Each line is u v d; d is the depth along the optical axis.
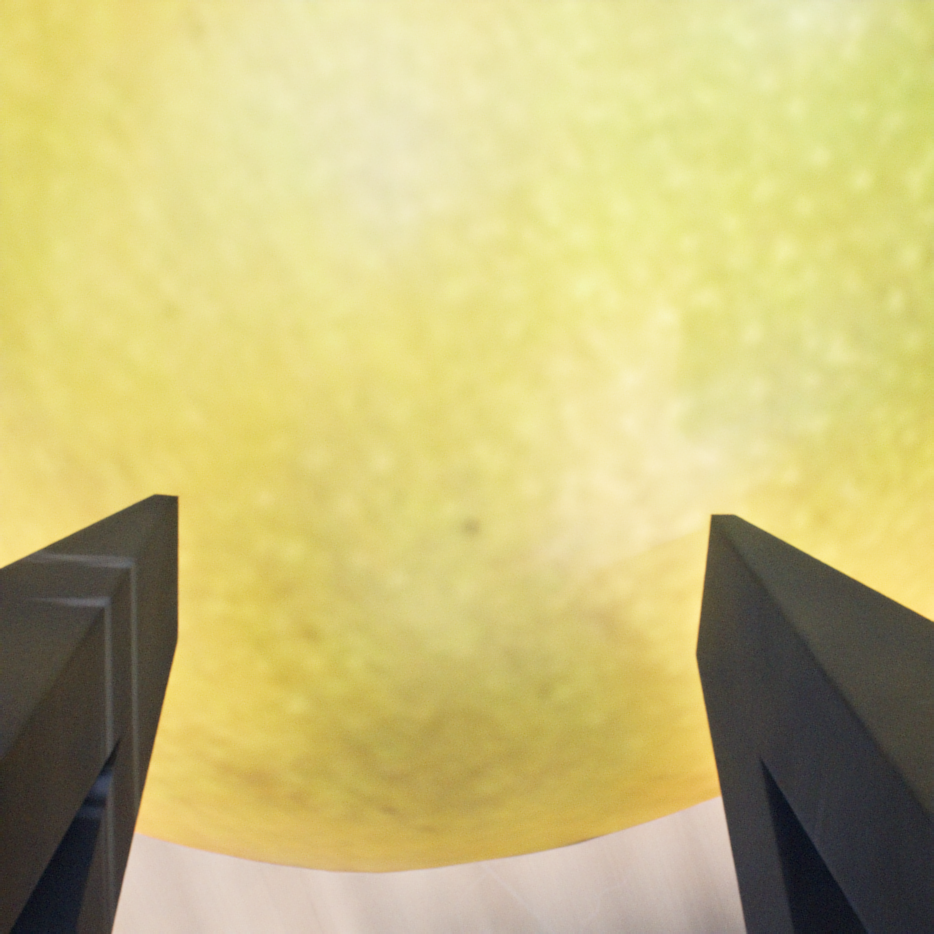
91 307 0.186
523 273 0.180
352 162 0.180
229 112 0.181
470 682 0.195
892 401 0.188
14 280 0.188
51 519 0.192
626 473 0.186
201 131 0.182
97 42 0.184
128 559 0.154
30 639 0.140
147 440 0.187
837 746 0.138
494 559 0.189
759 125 0.178
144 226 0.183
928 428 0.190
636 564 0.190
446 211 0.179
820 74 0.178
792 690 0.148
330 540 0.188
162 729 0.202
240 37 0.181
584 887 0.333
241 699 0.198
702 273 0.180
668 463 0.186
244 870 0.349
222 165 0.181
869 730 0.133
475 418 0.183
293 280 0.182
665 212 0.179
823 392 0.186
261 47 0.180
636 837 0.327
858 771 0.134
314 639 0.193
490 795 0.206
